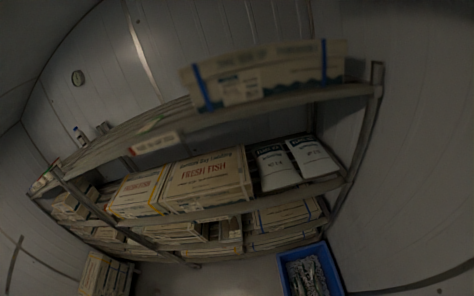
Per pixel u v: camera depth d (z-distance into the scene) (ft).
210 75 0.891
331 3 1.056
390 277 0.998
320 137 2.771
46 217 2.003
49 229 1.971
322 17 1.350
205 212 1.921
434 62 0.374
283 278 2.666
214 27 1.641
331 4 1.067
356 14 0.848
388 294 0.930
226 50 1.884
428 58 0.408
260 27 1.694
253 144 2.923
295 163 2.247
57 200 1.835
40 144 2.031
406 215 0.924
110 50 1.488
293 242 3.435
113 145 1.298
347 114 1.729
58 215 2.113
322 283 2.619
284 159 2.068
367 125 1.164
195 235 2.503
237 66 0.873
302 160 2.006
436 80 0.420
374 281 1.302
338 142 2.150
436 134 0.548
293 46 0.806
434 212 0.581
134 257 3.851
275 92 1.031
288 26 1.688
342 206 2.357
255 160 2.322
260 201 1.871
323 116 2.415
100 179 3.237
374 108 1.033
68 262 2.183
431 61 0.394
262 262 4.188
